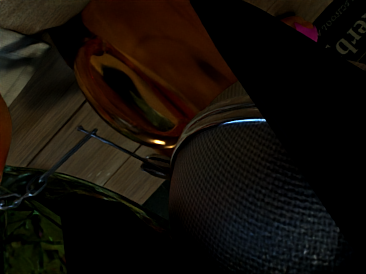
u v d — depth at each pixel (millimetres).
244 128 107
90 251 115
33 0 368
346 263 99
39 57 414
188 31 407
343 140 72
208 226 107
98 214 123
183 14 414
